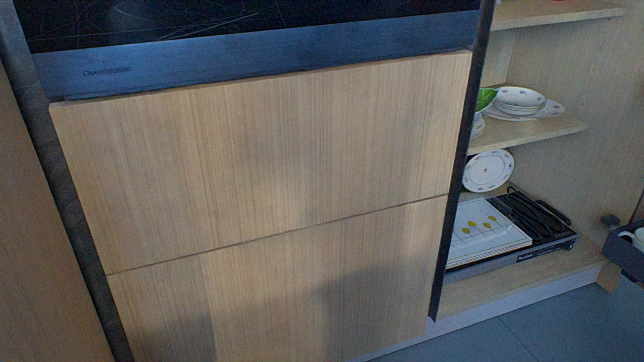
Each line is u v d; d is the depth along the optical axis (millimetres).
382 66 679
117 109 573
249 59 602
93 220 635
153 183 640
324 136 704
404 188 820
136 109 581
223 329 832
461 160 880
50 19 500
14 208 338
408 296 984
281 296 844
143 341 777
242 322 841
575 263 1246
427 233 904
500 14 1029
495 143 1165
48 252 431
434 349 1168
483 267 1189
